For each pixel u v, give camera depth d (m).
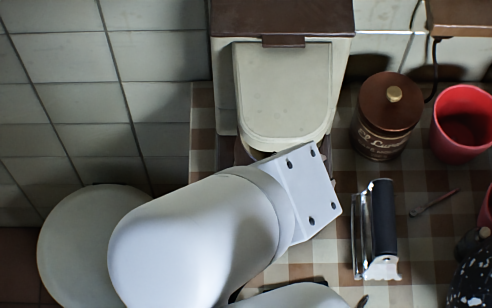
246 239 0.454
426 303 1.053
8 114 1.299
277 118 0.829
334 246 1.087
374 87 1.058
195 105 1.178
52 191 1.648
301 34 0.857
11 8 1.004
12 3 0.993
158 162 1.505
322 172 0.607
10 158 1.477
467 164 1.142
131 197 1.470
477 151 1.060
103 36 1.078
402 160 1.144
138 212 0.427
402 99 1.049
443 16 0.703
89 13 1.022
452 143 1.053
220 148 1.104
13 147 1.430
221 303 0.462
